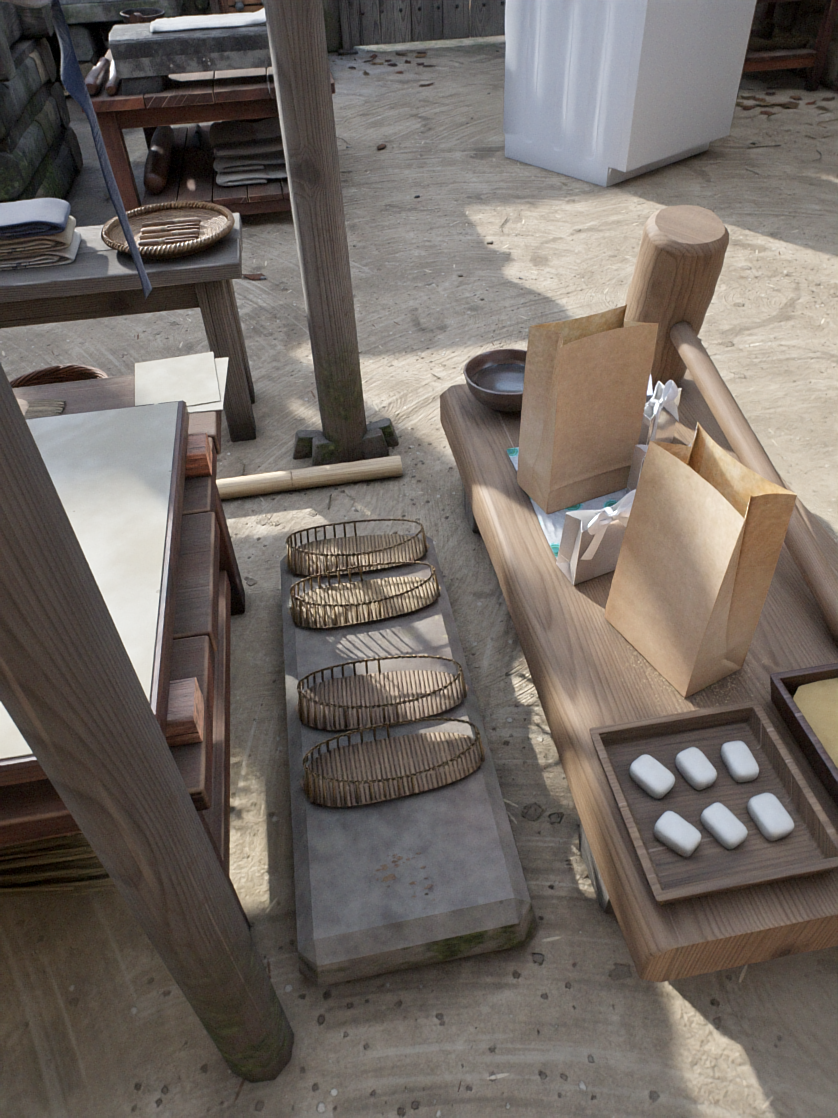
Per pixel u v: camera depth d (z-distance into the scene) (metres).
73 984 0.931
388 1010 0.900
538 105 2.926
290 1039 0.866
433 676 1.109
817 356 1.940
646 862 0.778
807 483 1.577
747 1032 0.873
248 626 1.341
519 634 1.121
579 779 0.915
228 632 1.219
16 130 2.505
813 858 0.797
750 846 0.808
